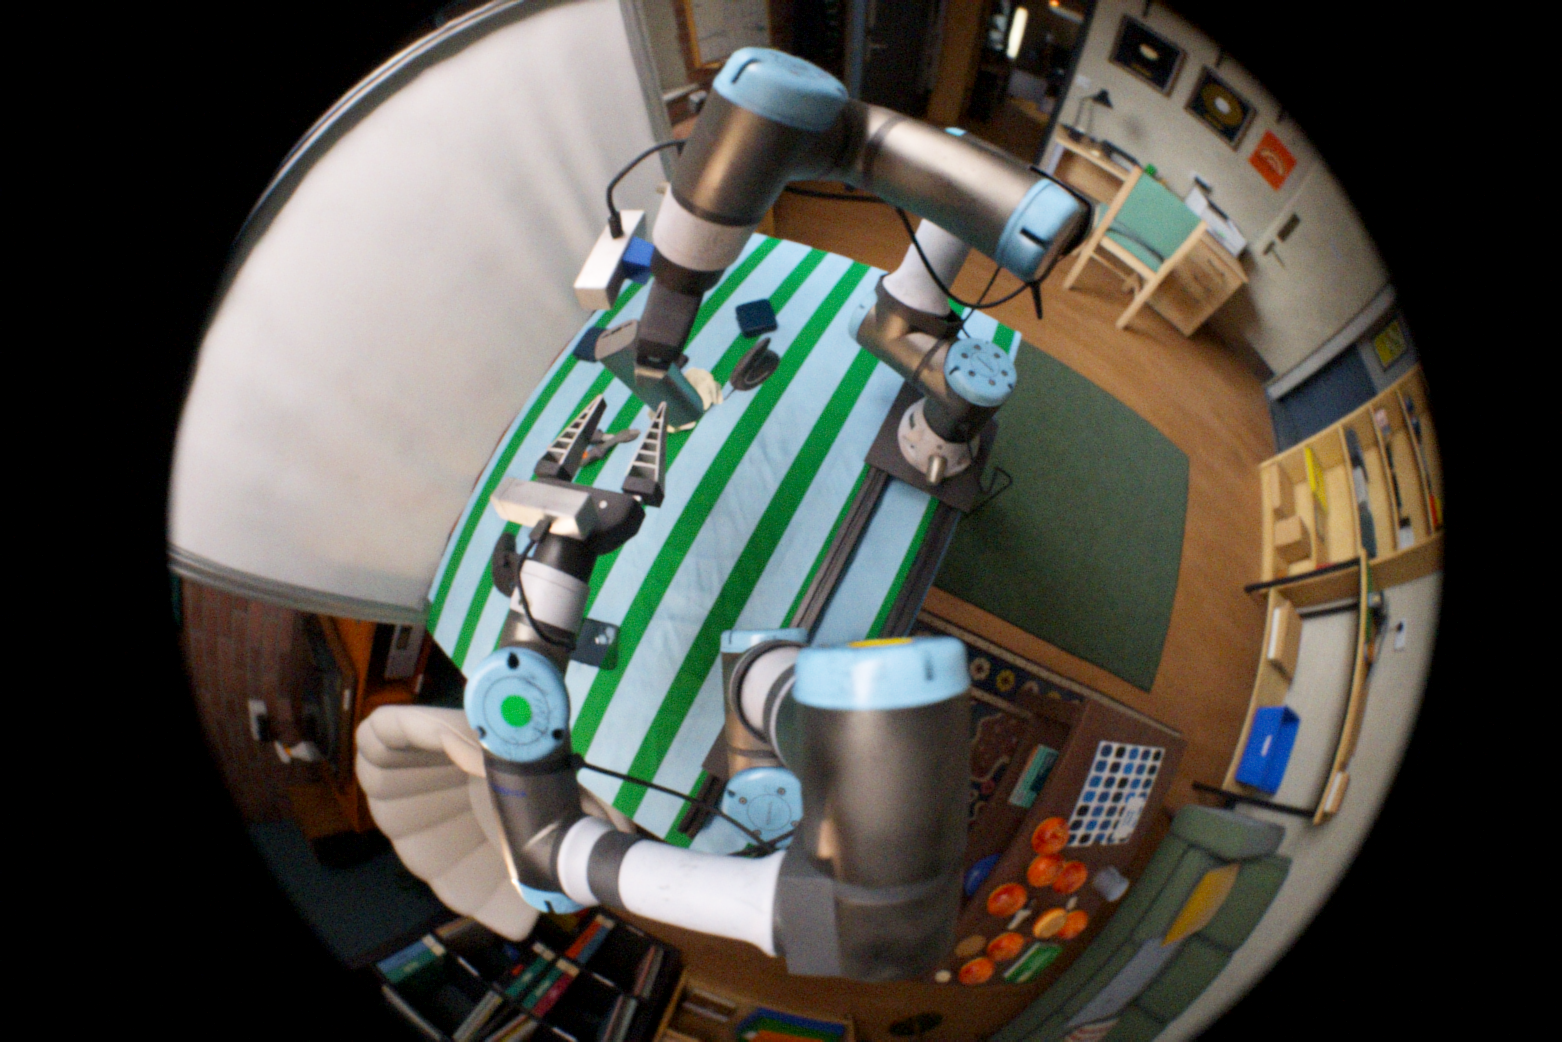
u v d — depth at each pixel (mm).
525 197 396
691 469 634
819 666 140
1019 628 1243
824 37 915
